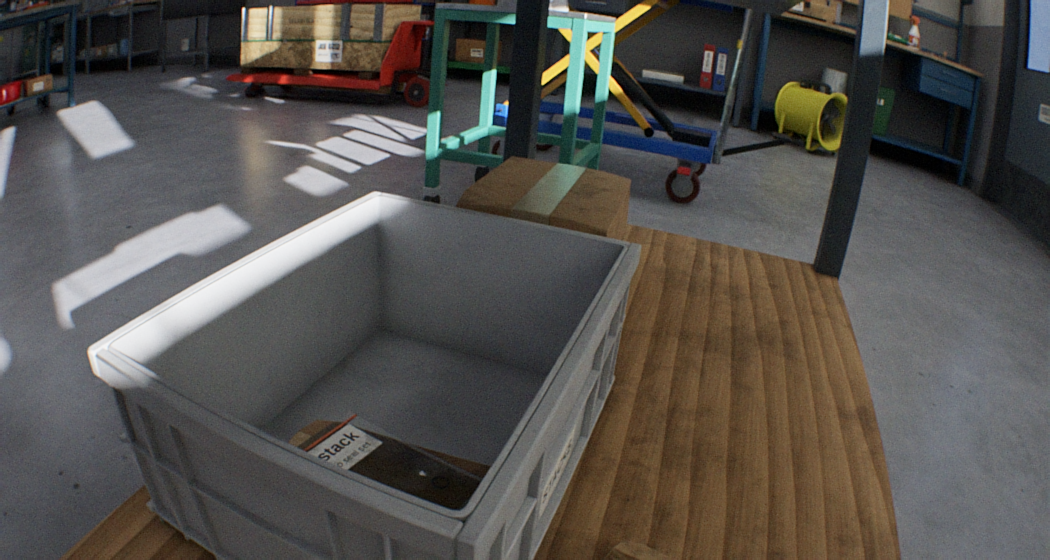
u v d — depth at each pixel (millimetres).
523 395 627
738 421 613
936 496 758
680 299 882
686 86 4037
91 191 1757
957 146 3800
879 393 1054
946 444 886
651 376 688
